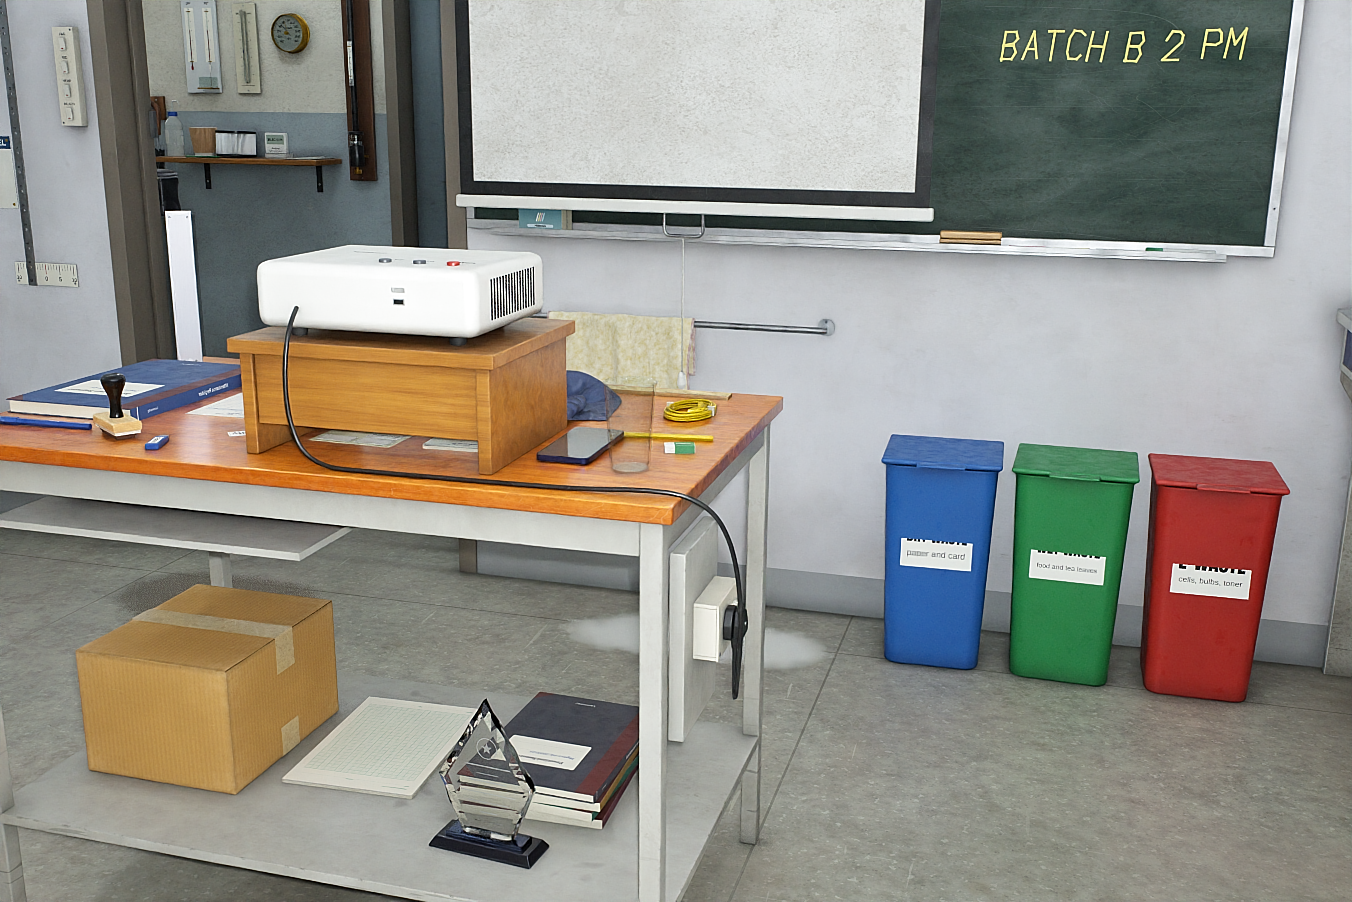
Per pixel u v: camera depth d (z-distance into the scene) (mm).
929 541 2862
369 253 1742
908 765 2504
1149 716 2714
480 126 3056
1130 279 2874
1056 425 2992
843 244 2922
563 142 3010
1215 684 2776
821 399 3129
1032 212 2881
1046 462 2807
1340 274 2757
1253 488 2640
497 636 3089
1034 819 2318
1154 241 2827
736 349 3157
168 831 1878
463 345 1628
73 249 3606
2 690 2784
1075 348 2940
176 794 1978
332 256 1704
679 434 1798
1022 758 2535
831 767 2493
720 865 2169
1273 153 2723
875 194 2846
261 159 5012
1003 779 2455
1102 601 2791
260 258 5331
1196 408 2900
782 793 2398
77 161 3535
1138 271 2865
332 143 5122
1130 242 2833
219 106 5218
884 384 3078
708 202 2944
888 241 2896
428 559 3602
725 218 3071
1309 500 2881
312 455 1700
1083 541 2769
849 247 2920
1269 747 2587
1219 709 2749
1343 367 2747
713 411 1928
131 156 3547
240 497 1677
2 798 1920
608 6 2907
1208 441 2910
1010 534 3081
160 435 1768
